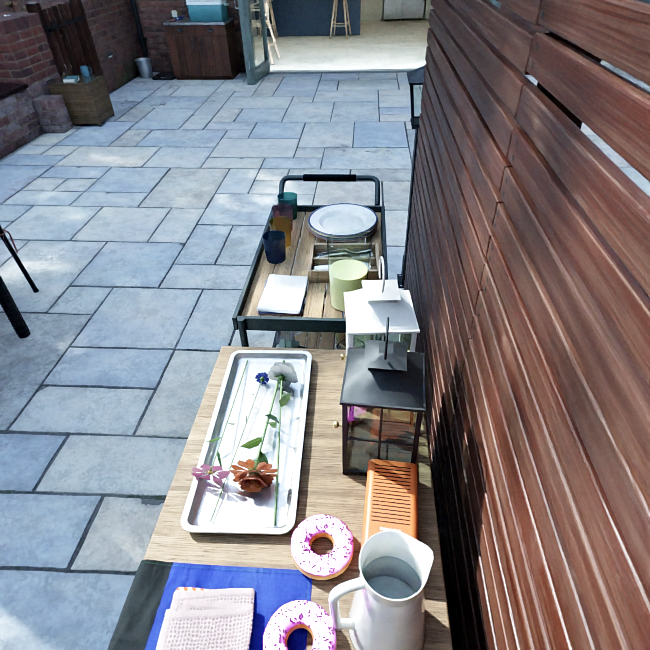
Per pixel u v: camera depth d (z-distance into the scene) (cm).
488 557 80.3
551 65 58.3
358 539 85.1
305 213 203.1
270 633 71.1
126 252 340.6
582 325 47.9
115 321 279.4
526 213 65.1
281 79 732.2
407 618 63.2
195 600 77.0
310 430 103.9
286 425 105.0
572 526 49.3
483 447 84.1
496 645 75.9
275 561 82.5
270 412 105.1
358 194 407.5
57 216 387.0
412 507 83.0
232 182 433.5
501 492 72.9
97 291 303.6
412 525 80.5
